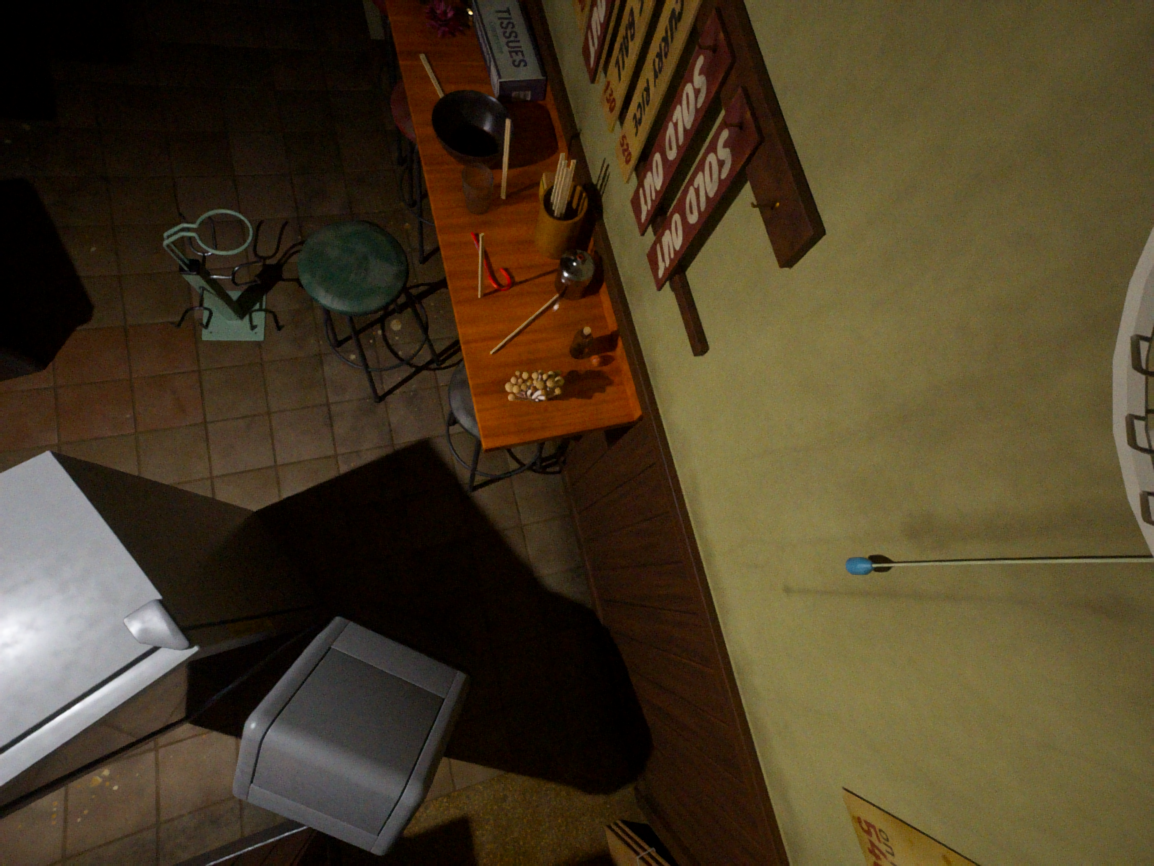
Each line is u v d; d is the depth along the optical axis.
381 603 1.753
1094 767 0.384
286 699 0.943
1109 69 0.307
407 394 1.941
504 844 1.656
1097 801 0.388
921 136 0.407
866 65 0.441
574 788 1.731
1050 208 0.339
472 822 1.653
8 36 1.980
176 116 2.030
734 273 0.673
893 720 0.556
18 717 0.840
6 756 0.828
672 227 0.746
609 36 0.831
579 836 1.701
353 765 0.908
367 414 1.895
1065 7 0.321
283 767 0.928
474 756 1.698
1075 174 0.326
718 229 0.688
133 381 1.774
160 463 1.728
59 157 1.909
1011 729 0.434
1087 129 0.318
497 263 1.115
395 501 1.841
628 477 1.246
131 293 1.841
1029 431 0.373
